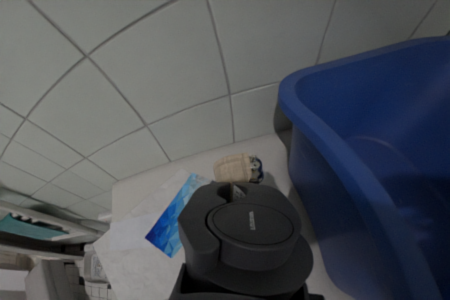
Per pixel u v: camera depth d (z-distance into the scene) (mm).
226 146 249
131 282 283
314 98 76
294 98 70
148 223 303
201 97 164
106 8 58
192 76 134
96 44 97
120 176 385
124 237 327
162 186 311
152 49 104
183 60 113
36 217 485
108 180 402
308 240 129
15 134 221
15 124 198
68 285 1263
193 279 61
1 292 1528
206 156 271
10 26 57
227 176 136
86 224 806
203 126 219
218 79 129
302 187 131
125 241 322
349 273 58
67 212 630
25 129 214
